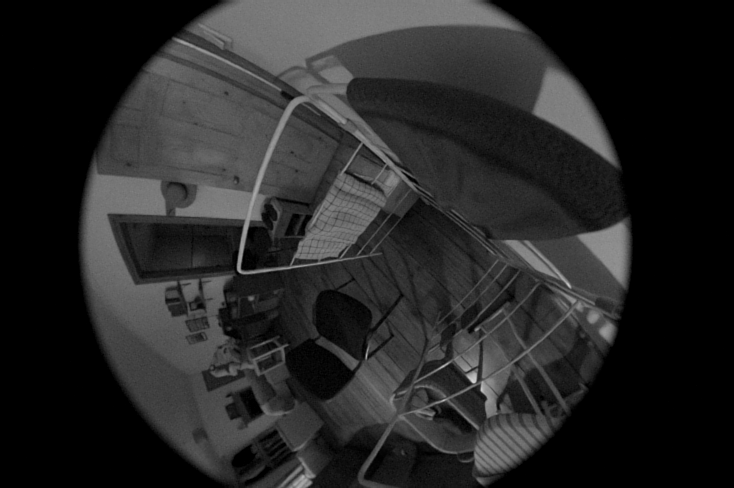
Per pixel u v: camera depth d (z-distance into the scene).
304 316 2.043
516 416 0.133
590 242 0.105
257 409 3.163
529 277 0.599
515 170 0.062
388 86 0.089
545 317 0.533
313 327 1.921
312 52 0.165
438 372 0.501
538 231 0.088
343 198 0.459
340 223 0.526
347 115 0.463
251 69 0.268
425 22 0.059
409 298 1.126
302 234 1.923
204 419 2.006
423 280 1.061
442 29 0.058
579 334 0.356
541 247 0.282
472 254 0.853
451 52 0.077
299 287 2.080
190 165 0.748
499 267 0.744
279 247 2.399
